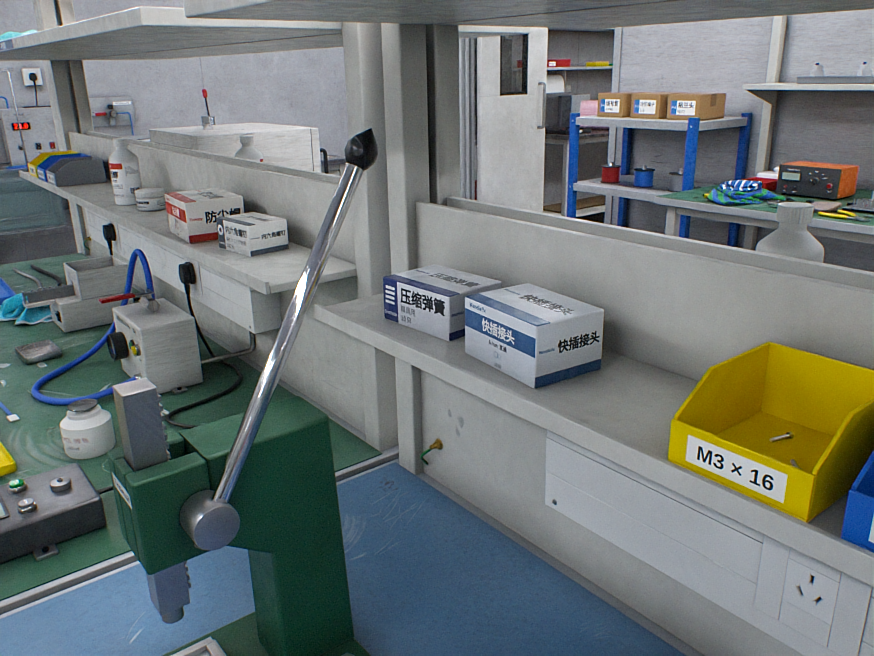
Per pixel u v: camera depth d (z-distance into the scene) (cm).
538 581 83.0
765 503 46.9
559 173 680.2
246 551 89.3
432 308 77.2
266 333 140.5
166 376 133.7
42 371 145.5
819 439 54.6
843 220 245.4
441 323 76.7
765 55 326.5
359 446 113.8
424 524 93.9
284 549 63.2
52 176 192.8
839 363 53.3
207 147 213.6
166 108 450.7
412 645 74.1
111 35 97.8
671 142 373.1
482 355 70.7
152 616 78.8
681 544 64.5
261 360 145.4
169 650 74.1
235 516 55.1
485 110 496.7
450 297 75.0
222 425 61.5
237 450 54.6
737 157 342.4
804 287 56.5
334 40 126.1
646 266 67.7
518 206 538.1
